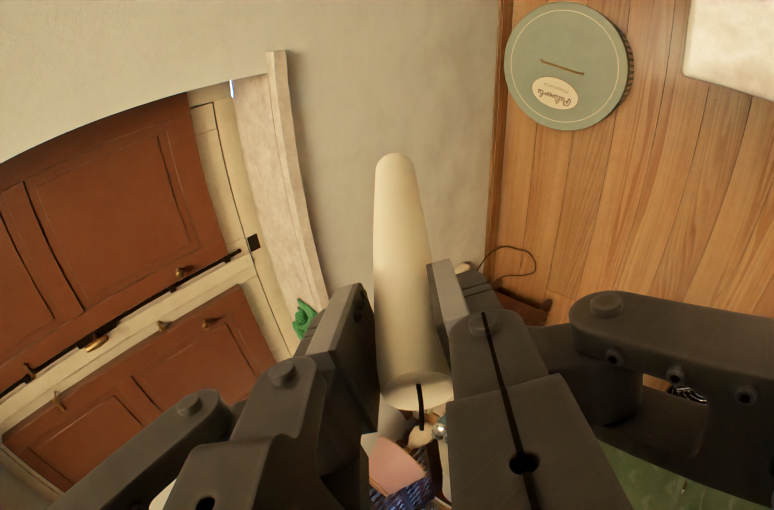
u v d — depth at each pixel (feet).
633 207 3.882
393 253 0.333
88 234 1.396
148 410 1.901
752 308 3.366
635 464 4.086
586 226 4.349
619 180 3.856
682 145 3.269
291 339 3.377
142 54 1.091
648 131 3.432
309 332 0.245
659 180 3.572
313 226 2.441
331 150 2.374
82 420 1.333
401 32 2.523
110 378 1.595
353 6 2.065
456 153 3.747
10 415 0.763
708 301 3.708
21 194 0.916
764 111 2.598
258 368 2.959
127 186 1.594
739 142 2.880
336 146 2.401
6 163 0.785
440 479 6.450
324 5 1.881
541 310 4.918
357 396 0.198
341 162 2.489
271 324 3.103
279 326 3.198
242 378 2.790
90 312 1.450
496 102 4.068
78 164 1.253
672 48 2.912
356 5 2.081
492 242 5.183
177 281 2.073
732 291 3.471
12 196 0.858
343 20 2.050
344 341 0.209
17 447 0.726
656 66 3.091
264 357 2.987
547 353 0.167
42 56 0.637
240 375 2.764
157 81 1.214
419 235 0.372
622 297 0.168
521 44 3.278
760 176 2.859
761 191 2.904
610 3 3.057
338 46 2.104
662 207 3.668
